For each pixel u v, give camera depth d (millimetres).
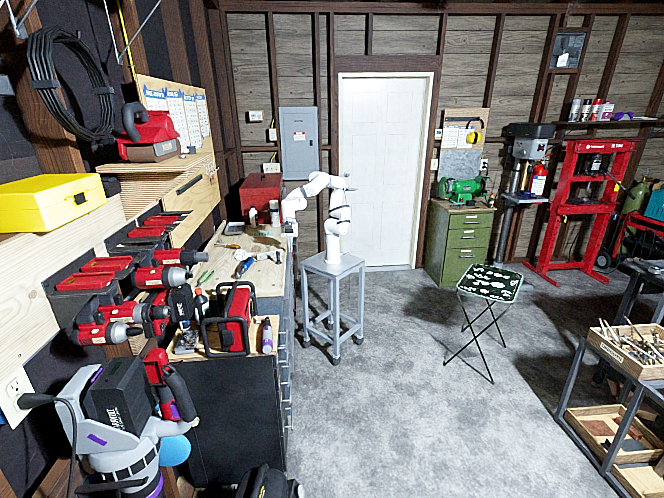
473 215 3228
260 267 1871
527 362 2486
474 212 3234
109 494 1129
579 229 3834
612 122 3274
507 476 1726
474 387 2270
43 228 713
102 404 765
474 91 3336
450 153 3449
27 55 716
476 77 3288
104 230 982
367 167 3540
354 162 3507
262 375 1433
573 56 3302
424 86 3279
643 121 3301
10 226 705
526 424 2004
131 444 804
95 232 939
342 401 2173
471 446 1878
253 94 3155
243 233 2391
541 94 3325
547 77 3318
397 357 2549
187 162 1049
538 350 2607
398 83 3258
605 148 3221
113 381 768
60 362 932
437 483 1696
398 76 3157
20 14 767
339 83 3109
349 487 1683
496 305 3202
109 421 786
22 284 691
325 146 3317
